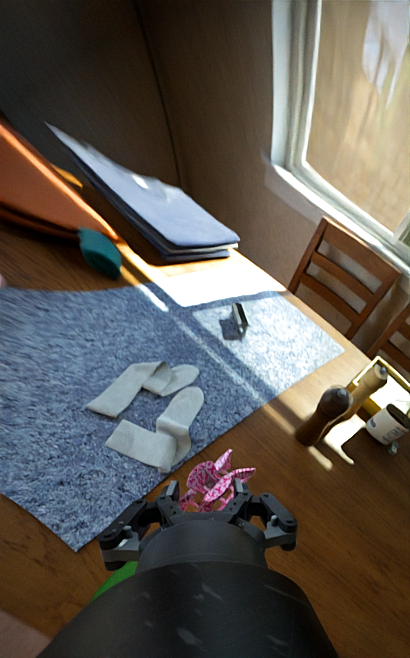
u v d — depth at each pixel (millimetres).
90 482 294
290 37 671
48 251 418
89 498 285
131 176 569
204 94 796
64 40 742
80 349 360
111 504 297
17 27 712
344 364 686
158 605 53
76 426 312
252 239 1043
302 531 423
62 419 306
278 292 713
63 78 755
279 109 716
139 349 417
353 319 987
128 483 321
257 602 65
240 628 53
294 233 927
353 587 416
